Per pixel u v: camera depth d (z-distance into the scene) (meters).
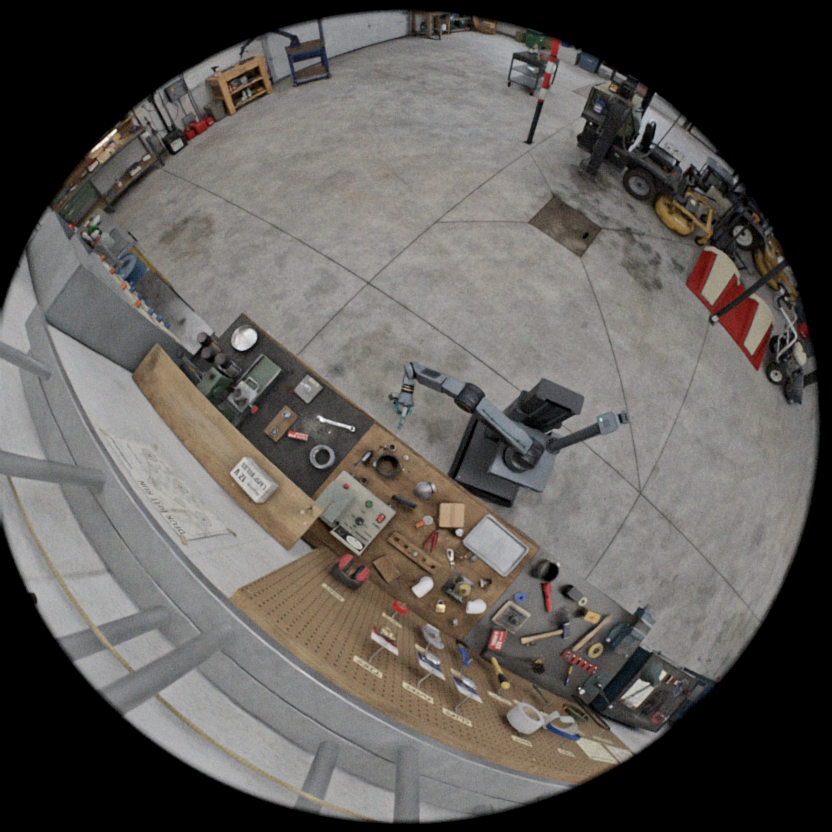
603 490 2.597
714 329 2.922
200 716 0.313
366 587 1.394
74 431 0.450
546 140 3.505
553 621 1.578
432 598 1.622
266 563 1.050
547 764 0.570
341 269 3.009
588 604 1.590
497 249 3.054
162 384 1.439
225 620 0.395
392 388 2.777
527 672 1.514
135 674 0.193
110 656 0.282
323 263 3.026
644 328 2.899
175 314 1.958
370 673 0.711
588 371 2.804
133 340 1.408
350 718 0.365
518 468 1.719
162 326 1.673
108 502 0.427
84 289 0.971
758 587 2.275
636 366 2.816
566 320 2.901
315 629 0.760
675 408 2.734
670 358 2.837
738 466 2.599
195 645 0.304
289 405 1.827
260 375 1.830
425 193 3.212
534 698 1.164
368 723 0.363
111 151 2.565
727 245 2.820
